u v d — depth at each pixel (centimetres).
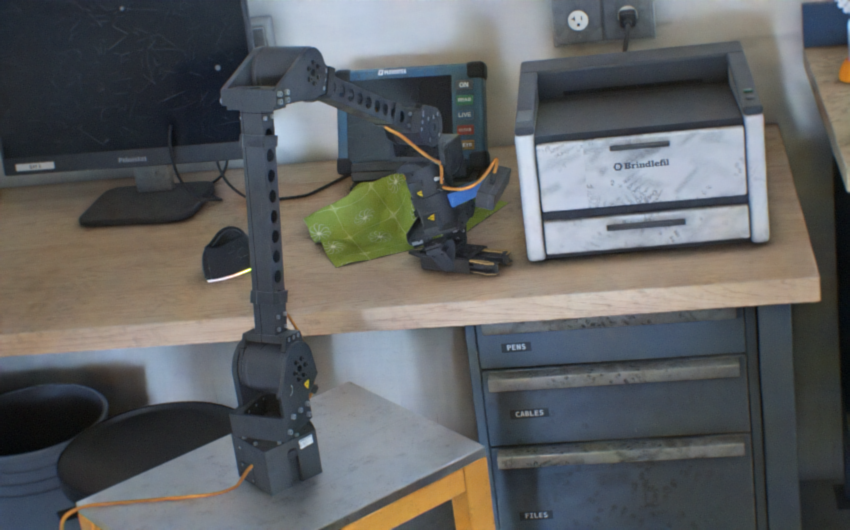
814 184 321.2
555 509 275.7
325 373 347.9
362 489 228.1
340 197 308.5
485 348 266.1
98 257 295.7
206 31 299.9
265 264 226.6
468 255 267.8
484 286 262.8
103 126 309.4
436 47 319.1
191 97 304.2
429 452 235.2
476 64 303.2
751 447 267.8
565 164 261.2
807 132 317.5
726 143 257.8
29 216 320.5
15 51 308.3
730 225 262.5
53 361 353.8
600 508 274.7
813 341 333.5
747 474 269.5
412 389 347.2
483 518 237.9
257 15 320.5
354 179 306.7
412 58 320.4
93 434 299.4
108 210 313.5
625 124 262.9
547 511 276.0
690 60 283.5
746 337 260.6
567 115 274.5
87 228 310.2
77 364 353.5
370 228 288.7
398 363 345.2
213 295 273.2
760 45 312.2
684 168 259.8
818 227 324.4
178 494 233.2
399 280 269.3
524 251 273.9
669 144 257.2
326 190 313.0
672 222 261.7
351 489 228.5
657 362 263.5
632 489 272.8
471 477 234.7
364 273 273.8
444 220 268.1
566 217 265.1
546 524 277.0
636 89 286.2
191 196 314.3
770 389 262.8
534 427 270.4
